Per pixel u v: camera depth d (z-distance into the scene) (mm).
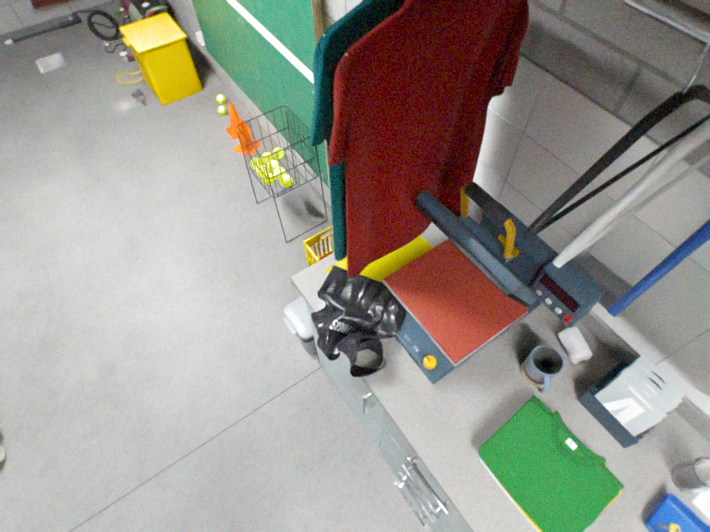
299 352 2219
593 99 947
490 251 947
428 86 878
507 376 1226
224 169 2904
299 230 2631
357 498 1868
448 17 781
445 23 786
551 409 1178
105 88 3367
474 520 1041
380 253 1286
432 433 1146
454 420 1163
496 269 928
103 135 3085
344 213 1141
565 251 529
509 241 928
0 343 2252
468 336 1151
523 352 1264
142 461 1949
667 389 1058
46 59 3567
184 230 2635
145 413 2061
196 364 2188
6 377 2157
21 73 3474
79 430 2021
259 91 2580
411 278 1246
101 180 2856
